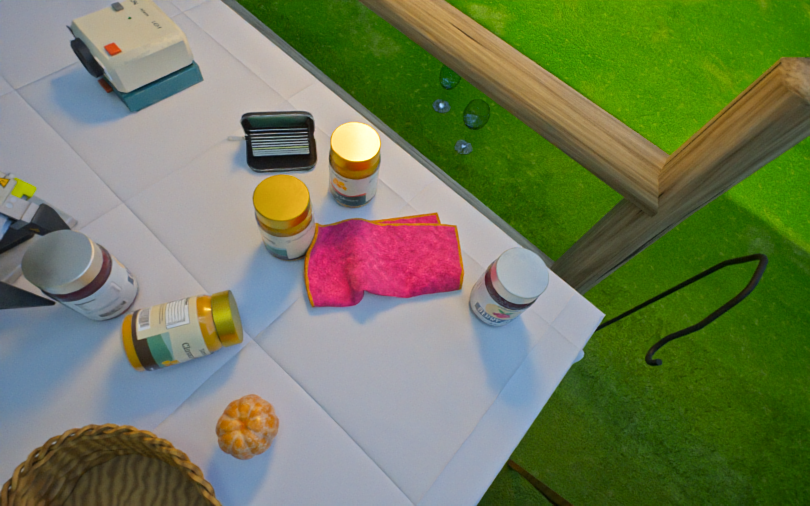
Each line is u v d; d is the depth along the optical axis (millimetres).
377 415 547
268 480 500
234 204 649
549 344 621
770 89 537
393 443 535
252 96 745
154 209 628
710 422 1370
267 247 593
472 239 680
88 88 705
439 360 589
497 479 1213
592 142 762
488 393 578
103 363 530
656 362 553
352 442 529
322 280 606
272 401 537
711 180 644
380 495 509
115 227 608
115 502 467
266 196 526
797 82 531
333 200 676
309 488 502
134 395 519
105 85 688
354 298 593
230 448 465
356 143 581
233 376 544
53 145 651
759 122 560
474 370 589
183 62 693
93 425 442
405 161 729
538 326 631
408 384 569
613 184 772
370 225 647
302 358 565
